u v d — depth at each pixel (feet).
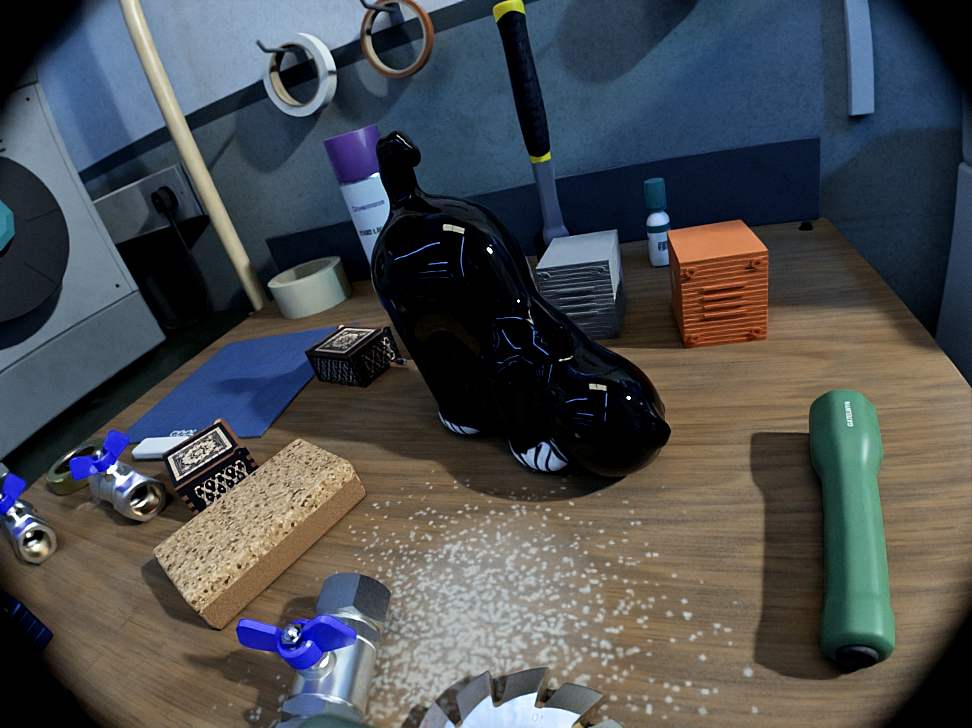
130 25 1.841
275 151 2.265
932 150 1.478
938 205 1.564
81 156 2.649
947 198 1.539
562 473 0.882
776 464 0.769
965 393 0.763
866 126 1.521
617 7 1.569
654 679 0.540
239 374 1.664
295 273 2.232
